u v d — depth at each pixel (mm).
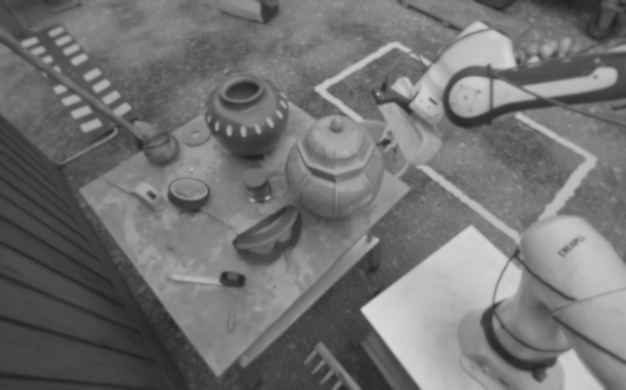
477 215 1386
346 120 643
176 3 2313
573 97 459
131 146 1622
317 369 1080
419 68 1900
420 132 689
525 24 2026
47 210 1009
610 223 1355
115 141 1640
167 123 1701
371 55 1957
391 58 1951
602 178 1474
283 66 1926
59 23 2204
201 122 973
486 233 1340
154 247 763
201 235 778
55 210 1088
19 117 1737
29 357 490
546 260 471
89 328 726
